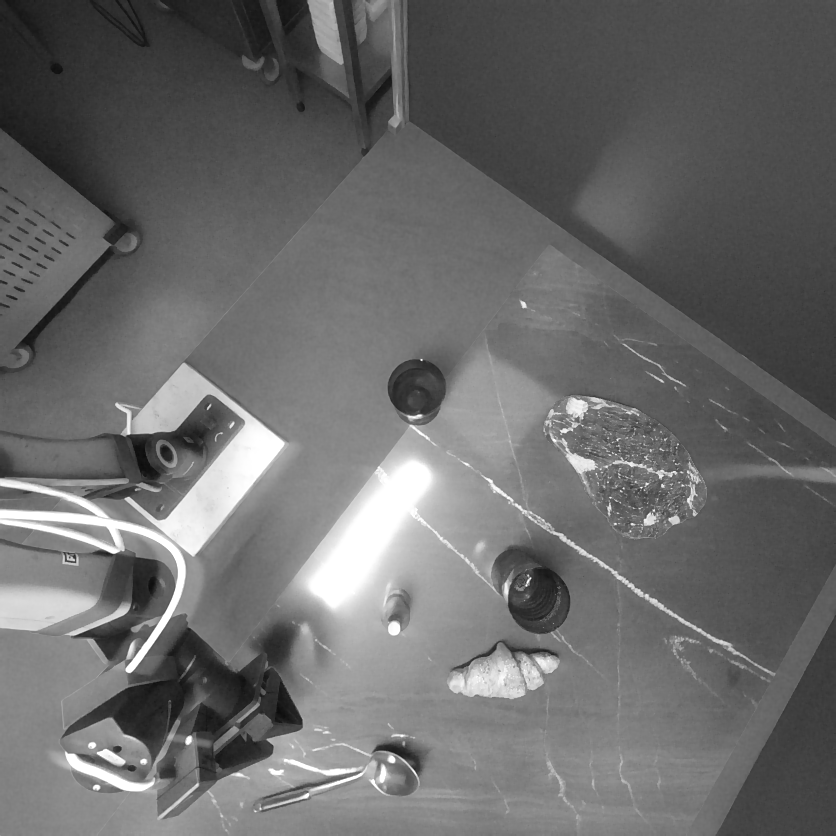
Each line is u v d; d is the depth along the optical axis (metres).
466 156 0.664
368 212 0.656
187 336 1.533
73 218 1.254
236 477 0.571
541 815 0.533
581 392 0.620
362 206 0.657
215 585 0.565
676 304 0.637
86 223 1.296
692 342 0.638
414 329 0.629
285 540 0.577
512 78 0.502
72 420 1.475
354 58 1.271
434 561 0.577
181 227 1.598
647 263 0.607
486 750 0.543
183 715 0.381
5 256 1.164
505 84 0.515
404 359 0.621
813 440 0.619
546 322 0.635
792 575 0.588
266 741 0.468
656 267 0.602
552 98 0.490
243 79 1.704
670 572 0.584
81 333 1.524
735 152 0.414
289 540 0.577
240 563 0.571
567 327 0.635
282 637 0.557
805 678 0.563
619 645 0.567
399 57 0.562
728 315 0.590
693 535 0.592
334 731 0.541
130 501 0.562
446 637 0.563
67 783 0.525
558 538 0.587
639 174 0.499
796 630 0.577
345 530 0.580
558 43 0.436
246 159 1.650
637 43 0.391
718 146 0.419
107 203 1.605
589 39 0.414
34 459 0.308
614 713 0.554
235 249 1.590
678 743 0.551
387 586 0.570
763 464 0.611
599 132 0.488
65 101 1.666
